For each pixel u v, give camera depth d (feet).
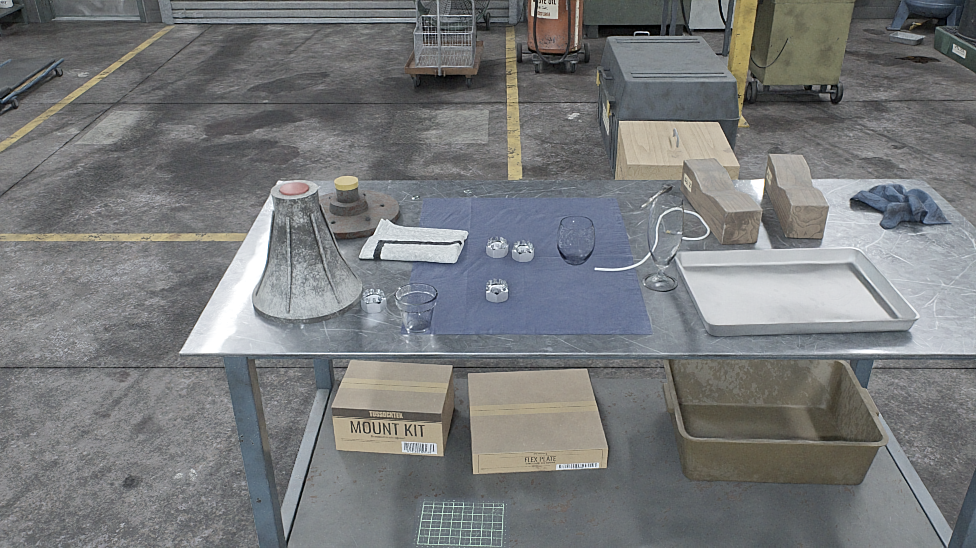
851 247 6.442
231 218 13.737
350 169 15.485
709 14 23.674
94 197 14.485
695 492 7.308
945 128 17.092
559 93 19.273
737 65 16.783
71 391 9.797
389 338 5.622
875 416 7.355
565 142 16.594
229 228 13.423
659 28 24.415
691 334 5.638
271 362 10.261
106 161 15.894
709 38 23.393
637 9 22.986
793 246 6.709
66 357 10.387
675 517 7.059
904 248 6.666
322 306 5.807
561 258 6.558
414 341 5.589
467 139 16.770
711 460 7.264
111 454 8.859
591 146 16.397
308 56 22.106
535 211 7.295
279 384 9.879
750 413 8.209
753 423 8.080
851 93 19.093
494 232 6.954
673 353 5.455
